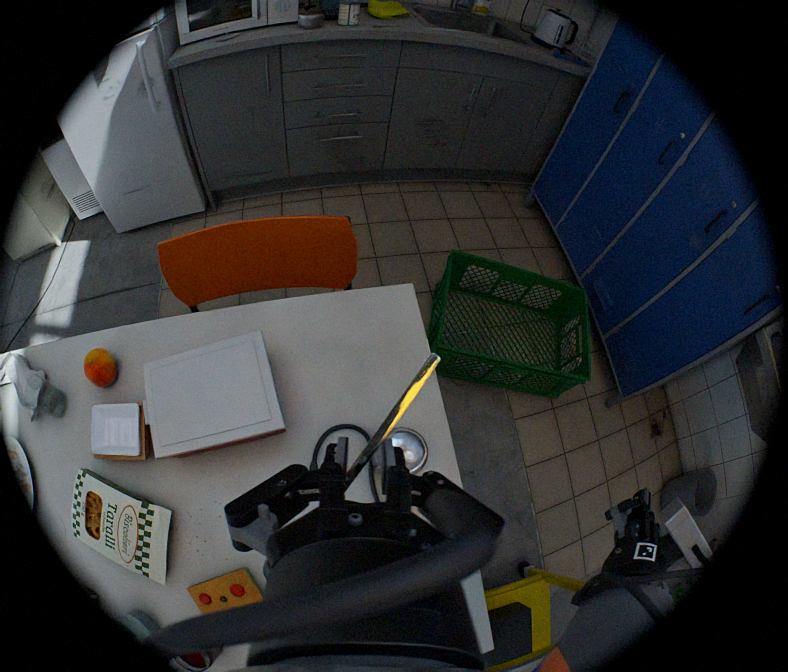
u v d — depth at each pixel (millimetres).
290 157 1424
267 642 63
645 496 312
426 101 1273
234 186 1558
